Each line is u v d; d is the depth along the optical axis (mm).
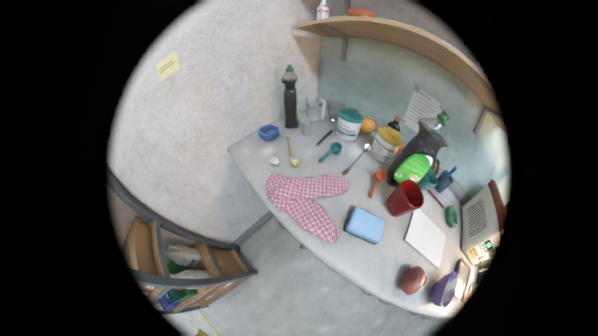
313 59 425
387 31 101
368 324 327
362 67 348
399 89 303
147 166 118
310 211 256
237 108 351
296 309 530
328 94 579
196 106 216
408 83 254
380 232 198
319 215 249
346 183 307
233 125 380
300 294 637
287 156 373
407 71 221
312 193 286
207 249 422
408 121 358
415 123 335
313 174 330
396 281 137
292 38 270
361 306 505
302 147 403
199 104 222
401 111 359
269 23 161
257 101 398
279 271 769
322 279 733
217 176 435
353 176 328
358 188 302
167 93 98
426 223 208
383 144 324
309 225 228
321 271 782
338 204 274
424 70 159
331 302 576
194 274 222
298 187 292
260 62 284
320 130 478
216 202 490
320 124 513
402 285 113
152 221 133
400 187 208
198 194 377
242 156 374
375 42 213
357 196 287
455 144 202
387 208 261
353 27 154
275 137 430
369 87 399
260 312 461
